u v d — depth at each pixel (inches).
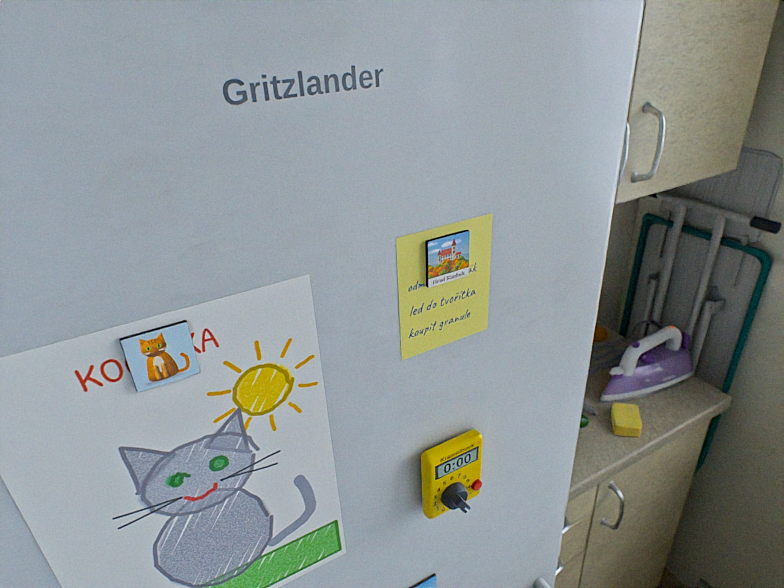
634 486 53.75
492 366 20.48
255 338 14.90
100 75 10.77
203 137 12.19
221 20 11.44
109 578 15.67
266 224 13.76
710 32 38.70
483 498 23.81
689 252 59.41
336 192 14.37
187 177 12.36
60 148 10.92
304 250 14.59
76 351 12.66
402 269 16.48
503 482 24.10
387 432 19.06
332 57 12.90
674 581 74.60
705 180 55.70
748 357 57.44
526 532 27.00
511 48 15.28
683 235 59.54
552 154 17.68
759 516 61.39
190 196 12.56
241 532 17.50
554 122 17.17
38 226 11.28
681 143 42.09
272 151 13.09
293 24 12.18
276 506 17.81
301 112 13.06
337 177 14.22
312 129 13.37
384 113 14.15
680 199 56.81
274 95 12.57
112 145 11.36
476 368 20.07
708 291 58.58
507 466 23.74
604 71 17.36
